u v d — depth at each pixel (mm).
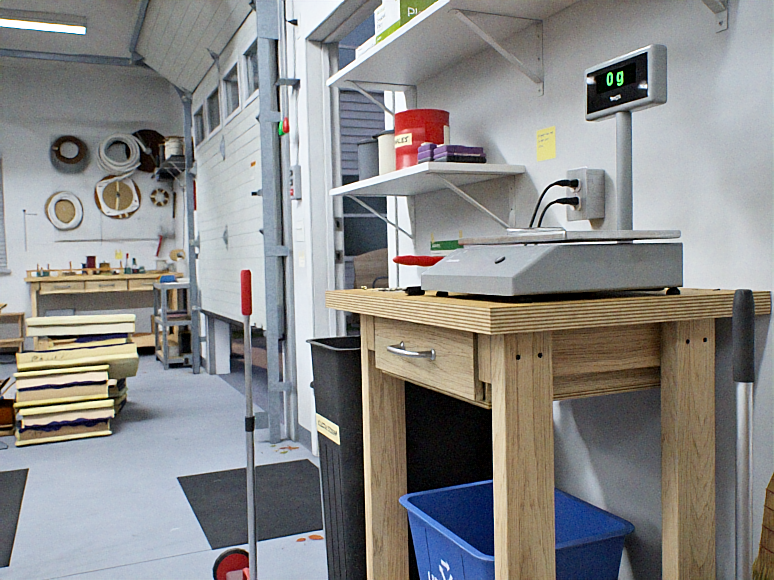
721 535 1326
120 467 3432
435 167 1742
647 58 1210
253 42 4025
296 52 3600
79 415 3985
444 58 2073
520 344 1081
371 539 1589
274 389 3794
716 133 1300
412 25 1780
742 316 920
